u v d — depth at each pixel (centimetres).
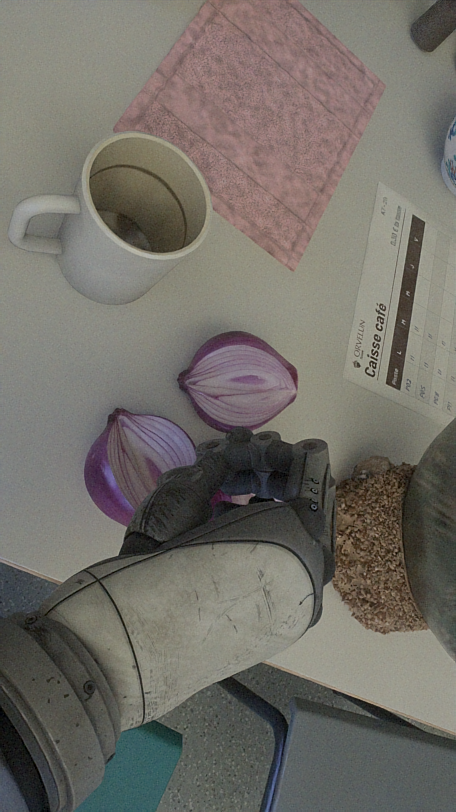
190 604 20.4
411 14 64.1
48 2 43.8
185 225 38.2
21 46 42.1
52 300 39.6
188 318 44.1
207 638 21.0
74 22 44.5
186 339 43.7
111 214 42.2
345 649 45.0
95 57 44.7
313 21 56.1
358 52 58.8
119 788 63.1
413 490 41.0
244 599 21.3
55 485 37.4
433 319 56.3
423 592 39.2
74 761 17.0
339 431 48.6
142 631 19.8
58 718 17.0
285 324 48.2
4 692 17.1
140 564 20.8
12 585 102.7
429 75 63.4
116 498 33.3
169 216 39.7
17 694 17.1
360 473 44.8
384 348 52.7
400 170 58.3
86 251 35.1
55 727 16.8
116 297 39.5
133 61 46.2
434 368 55.1
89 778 17.7
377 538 42.3
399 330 53.9
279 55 53.1
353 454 48.9
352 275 52.6
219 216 47.2
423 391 53.9
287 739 73.6
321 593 23.7
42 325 39.0
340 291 51.6
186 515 22.9
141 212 41.4
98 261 35.2
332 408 48.8
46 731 16.7
